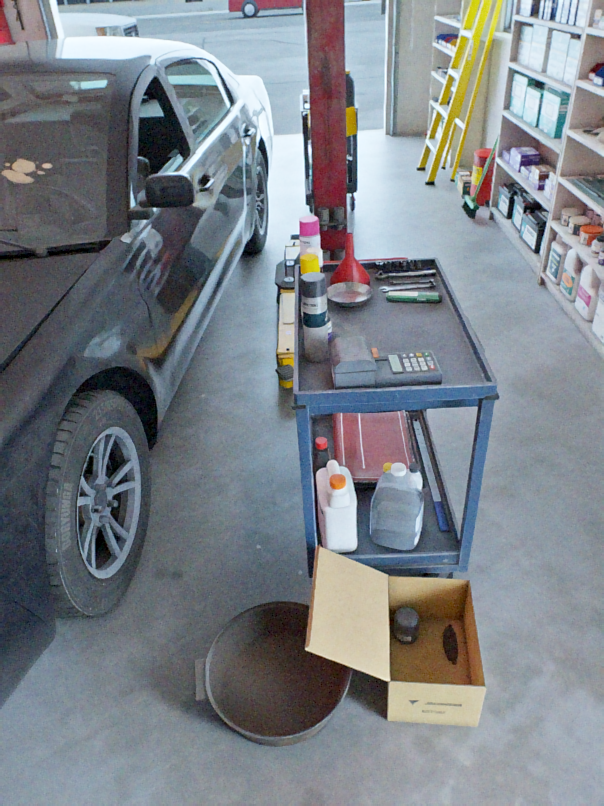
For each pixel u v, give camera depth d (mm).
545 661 1759
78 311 1768
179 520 2294
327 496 1793
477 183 4958
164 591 2032
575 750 1558
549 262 3609
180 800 1512
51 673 1811
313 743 1607
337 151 3198
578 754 1550
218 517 2296
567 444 2530
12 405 1461
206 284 2836
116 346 1859
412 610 1818
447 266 4069
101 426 1801
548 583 1976
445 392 1475
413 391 1473
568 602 1914
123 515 2083
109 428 1863
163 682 1769
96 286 1874
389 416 2416
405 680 1731
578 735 1588
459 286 3810
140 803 1512
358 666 1516
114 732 1658
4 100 4138
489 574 2017
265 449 2609
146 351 2097
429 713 1601
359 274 1995
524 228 4057
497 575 2012
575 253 3308
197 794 1522
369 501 2083
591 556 2055
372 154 6592
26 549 1420
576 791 1482
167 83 2830
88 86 4452
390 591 1831
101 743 1636
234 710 1686
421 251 4305
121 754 1610
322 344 1617
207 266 2835
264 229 4470
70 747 1632
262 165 4330
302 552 2136
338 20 2856
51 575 1585
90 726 1675
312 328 1584
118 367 2022
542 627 1848
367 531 1973
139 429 2085
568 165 3343
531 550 2090
